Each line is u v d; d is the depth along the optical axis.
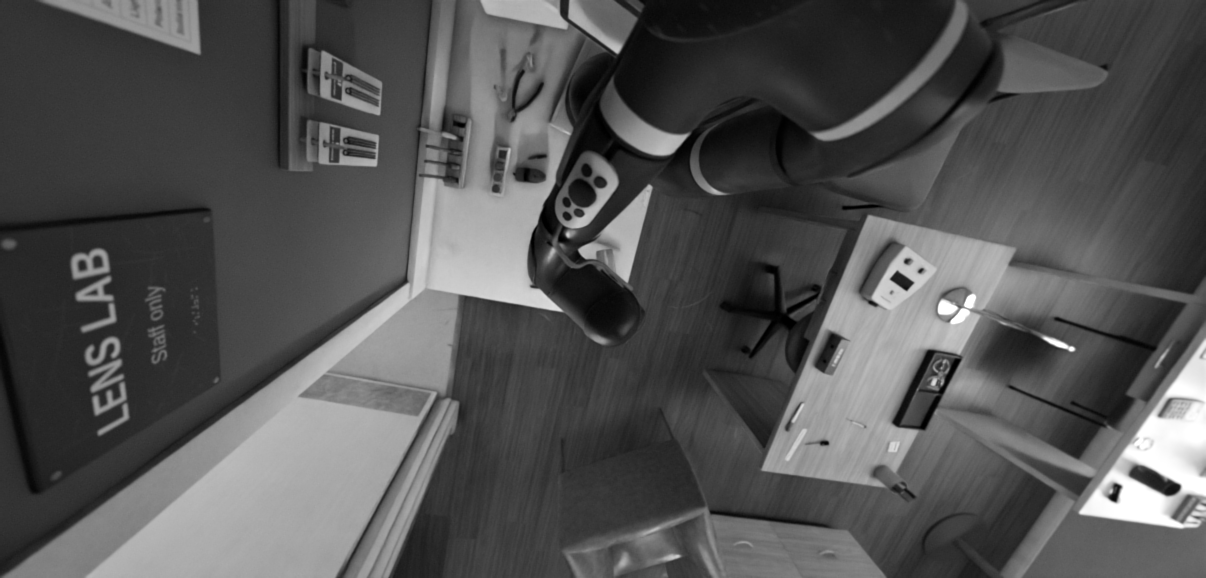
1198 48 1.858
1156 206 2.083
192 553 1.134
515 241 1.024
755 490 2.507
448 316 2.045
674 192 0.641
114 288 0.286
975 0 1.334
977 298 1.341
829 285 1.389
